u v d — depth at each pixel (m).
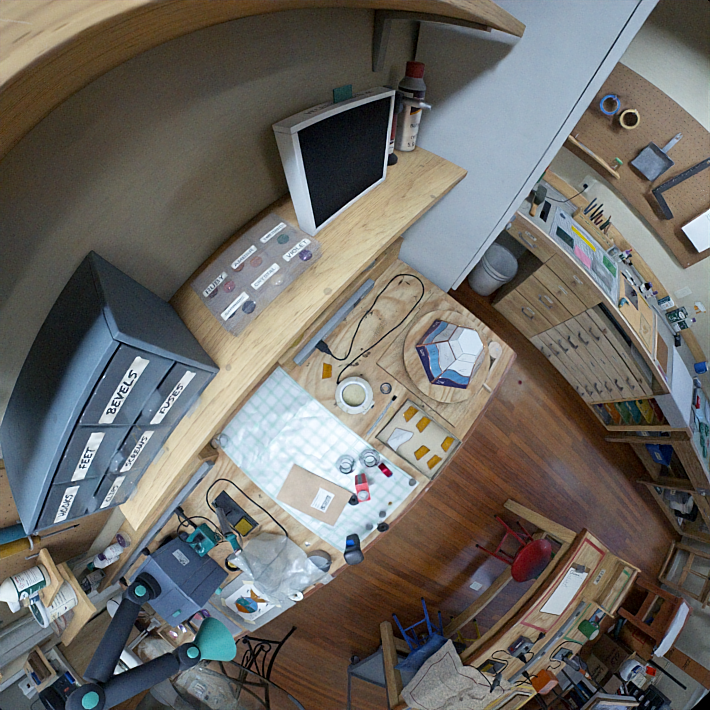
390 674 0.545
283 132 0.159
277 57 0.138
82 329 0.117
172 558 0.436
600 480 1.213
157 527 0.525
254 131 0.214
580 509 1.165
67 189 0.092
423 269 0.845
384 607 1.080
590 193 0.792
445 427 0.692
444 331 0.636
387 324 0.785
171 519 0.603
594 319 0.899
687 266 0.463
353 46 0.169
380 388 0.724
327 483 0.651
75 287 0.131
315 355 0.764
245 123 0.195
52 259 0.113
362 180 0.307
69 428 0.099
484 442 1.427
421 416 0.701
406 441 0.679
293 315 0.285
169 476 0.232
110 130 0.090
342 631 1.005
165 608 0.318
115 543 0.435
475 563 1.153
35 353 0.114
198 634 0.289
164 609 0.316
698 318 0.510
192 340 0.261
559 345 1.244
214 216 0.276
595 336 0.956
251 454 0.682
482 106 0.247
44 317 0.129
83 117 0.063
